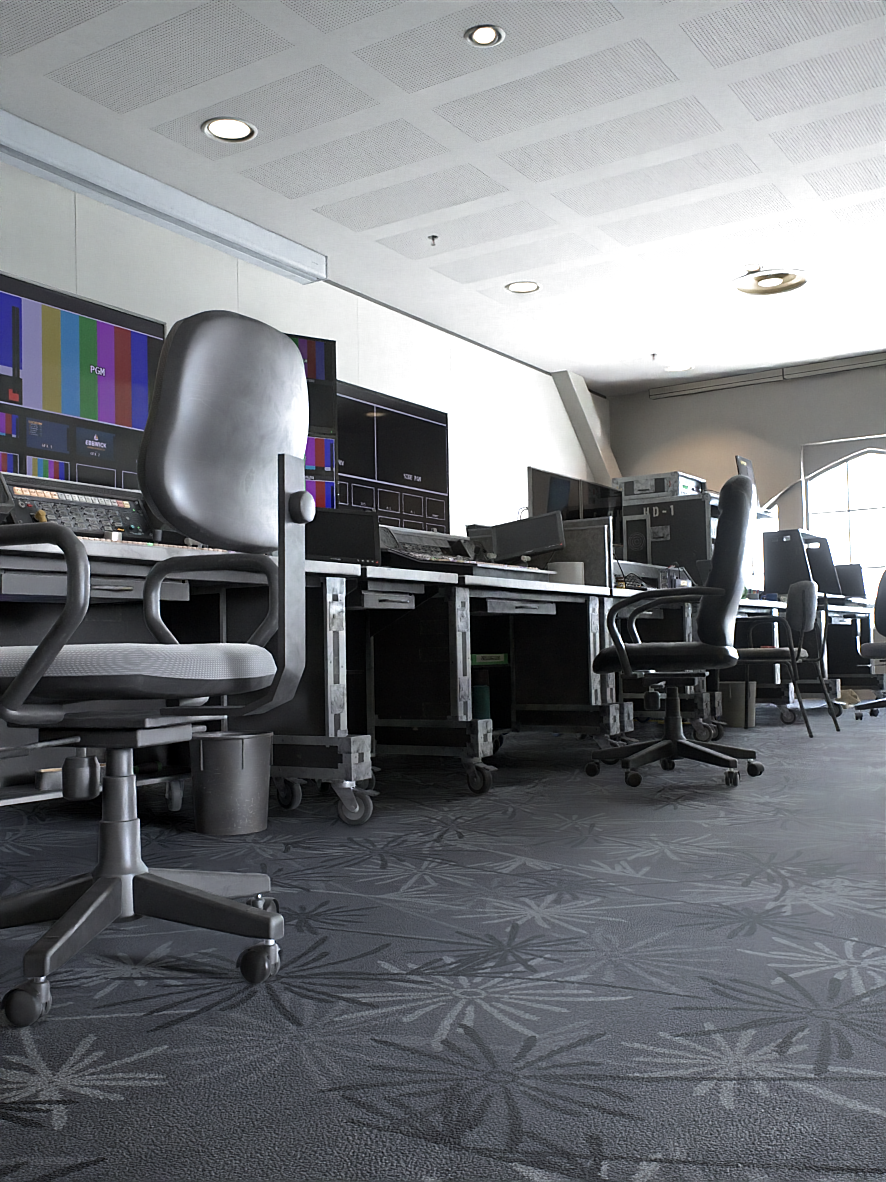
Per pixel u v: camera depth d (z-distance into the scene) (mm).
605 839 2932
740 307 8507
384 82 5057
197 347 1627
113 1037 1489
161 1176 1091
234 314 1689
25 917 1789
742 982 1670
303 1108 1241
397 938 1962
